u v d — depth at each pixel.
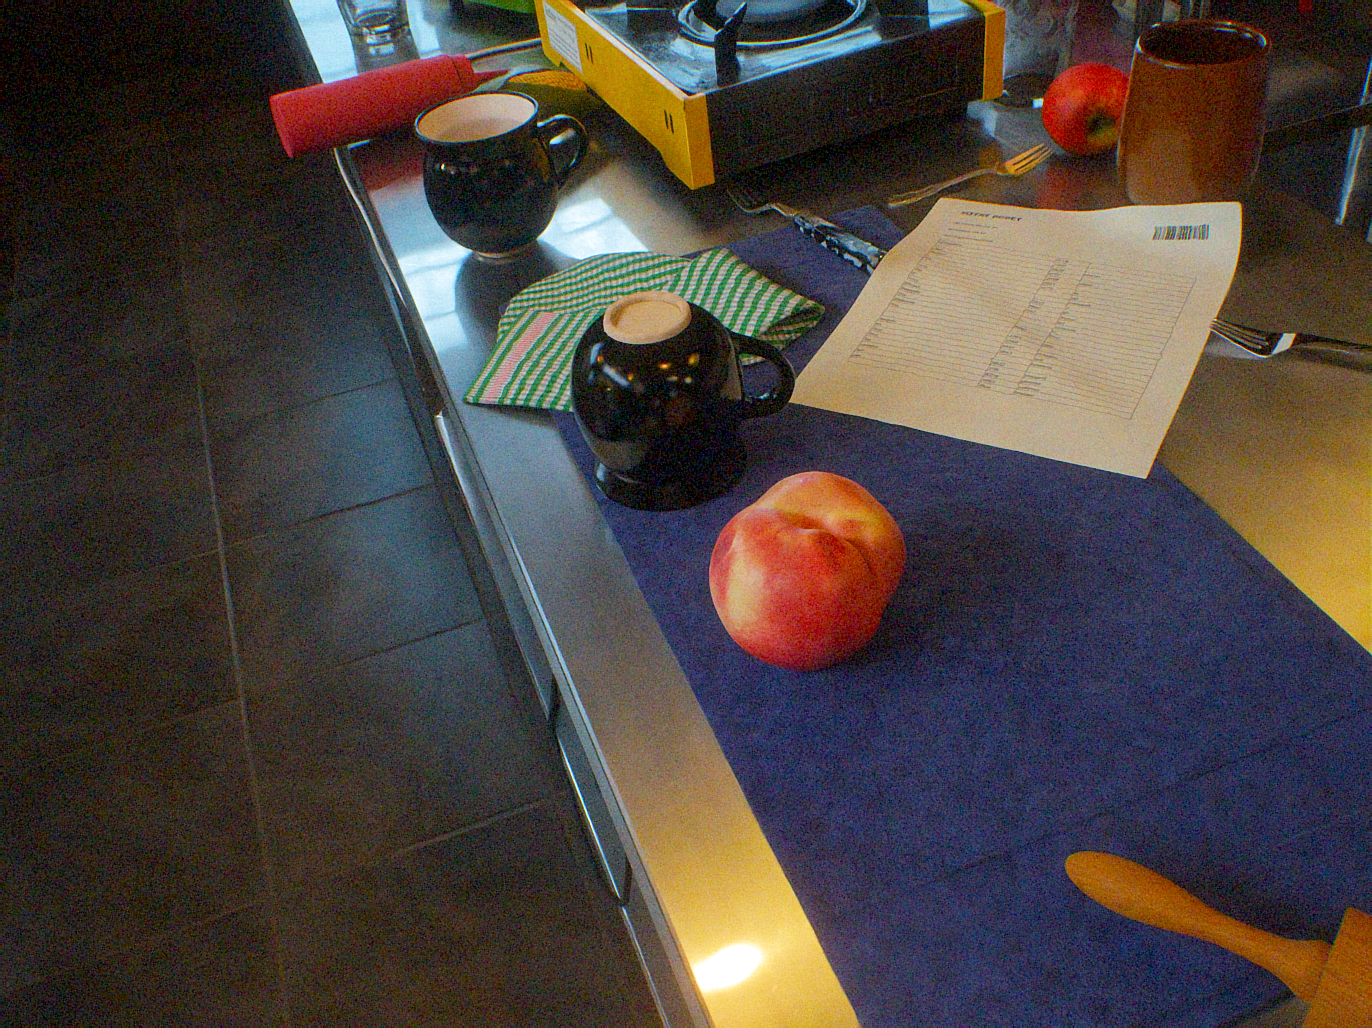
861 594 0.579
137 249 2.855
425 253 0.993
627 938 1.447
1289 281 0.842
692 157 0.966
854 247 0.896
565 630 0.670
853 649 0.599
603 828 1.315
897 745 0.586
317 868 1.562
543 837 1.562
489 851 1.554
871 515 0.599
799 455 0.752
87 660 1.878
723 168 0.983
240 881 1.559
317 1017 1.413
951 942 0.511
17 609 1.980
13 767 1.736
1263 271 0.854
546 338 0.860
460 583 1.920
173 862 1.591
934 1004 0.492
